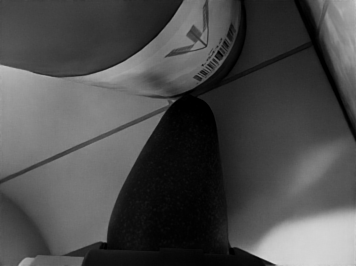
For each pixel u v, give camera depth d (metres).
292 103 0.264
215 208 0.232
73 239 0.301
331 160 0.259
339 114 0.257
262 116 0.268
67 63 0.124
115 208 0.239
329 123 0.259
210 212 0.229
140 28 0.124
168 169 0.229
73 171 0.300
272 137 0.267
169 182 0.227
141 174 0.232
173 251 0.135
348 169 0.256
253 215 0.270
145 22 0.123
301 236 0.264
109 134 0.293
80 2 0.099
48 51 0.110
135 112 0.288
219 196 0.237
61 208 0.303
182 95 0.248
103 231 0.295
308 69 0.261
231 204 0.274
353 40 0.159
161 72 0.174
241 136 0.272
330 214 0.259
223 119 0.274
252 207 0.271
